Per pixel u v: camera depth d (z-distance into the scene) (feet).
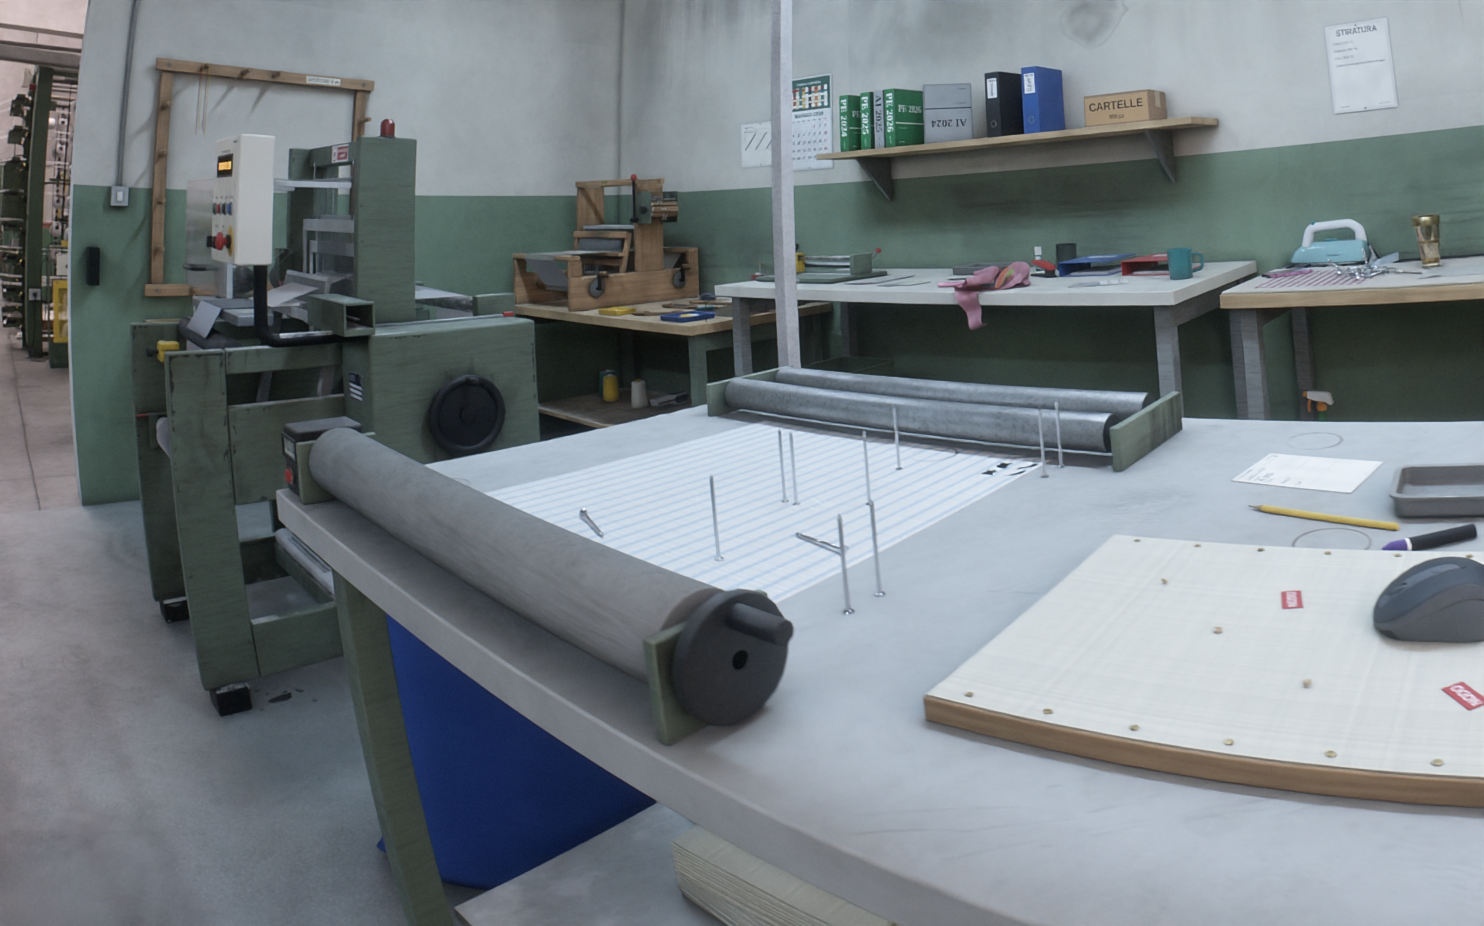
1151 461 3.433
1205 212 10.485
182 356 4.685
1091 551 2.551
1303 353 9.394
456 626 1.840
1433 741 1.346
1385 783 1.271
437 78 12.830
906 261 12.336
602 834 3.205
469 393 6.061
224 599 4.423
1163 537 2.628
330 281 6.218
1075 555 2.526
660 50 15.636
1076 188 11.303
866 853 1.186
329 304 5.383
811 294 9.874
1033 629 1.939
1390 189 9.574
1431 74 9.573
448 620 1.865
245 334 6.519
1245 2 10.677
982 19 12.373
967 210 11.999
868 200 12.813
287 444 2.648
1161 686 1.649
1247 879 1.108
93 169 7.920
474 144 13.246
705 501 3.032
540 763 3.459
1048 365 11.086
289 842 3.075
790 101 5.453
